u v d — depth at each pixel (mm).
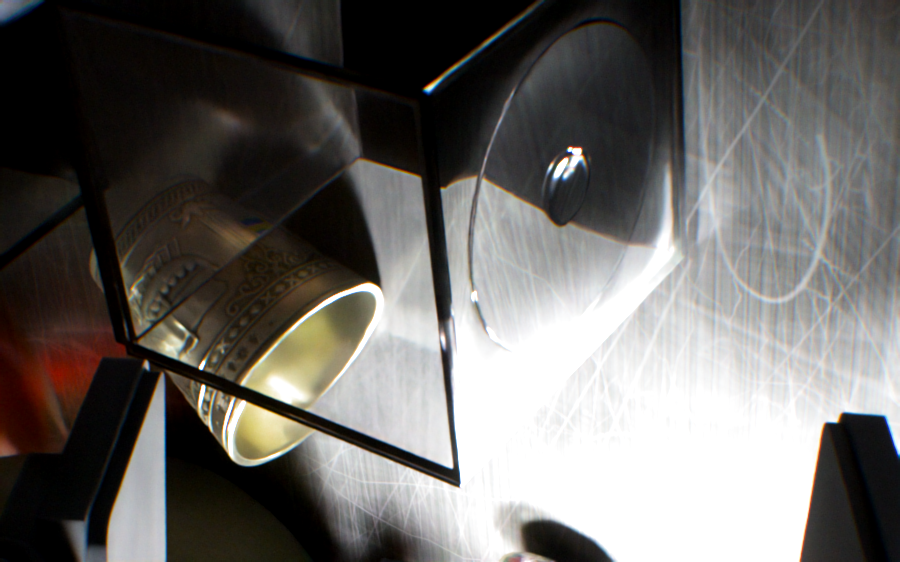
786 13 323
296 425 451
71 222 493
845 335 362
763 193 353
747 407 391
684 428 406
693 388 397
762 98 339
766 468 398
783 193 350
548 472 442
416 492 477
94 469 207
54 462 224
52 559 200
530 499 452
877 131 328
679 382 398
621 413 415
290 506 514
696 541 426
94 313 513
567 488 441
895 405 366
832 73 326
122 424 217
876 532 207
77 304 515
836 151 336
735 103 343
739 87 340
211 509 494
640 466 422
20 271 522
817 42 323
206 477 512
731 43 335
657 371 400
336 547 513
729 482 408
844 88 326
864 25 315
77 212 488
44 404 558
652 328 393
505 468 450
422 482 473
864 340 360
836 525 218
